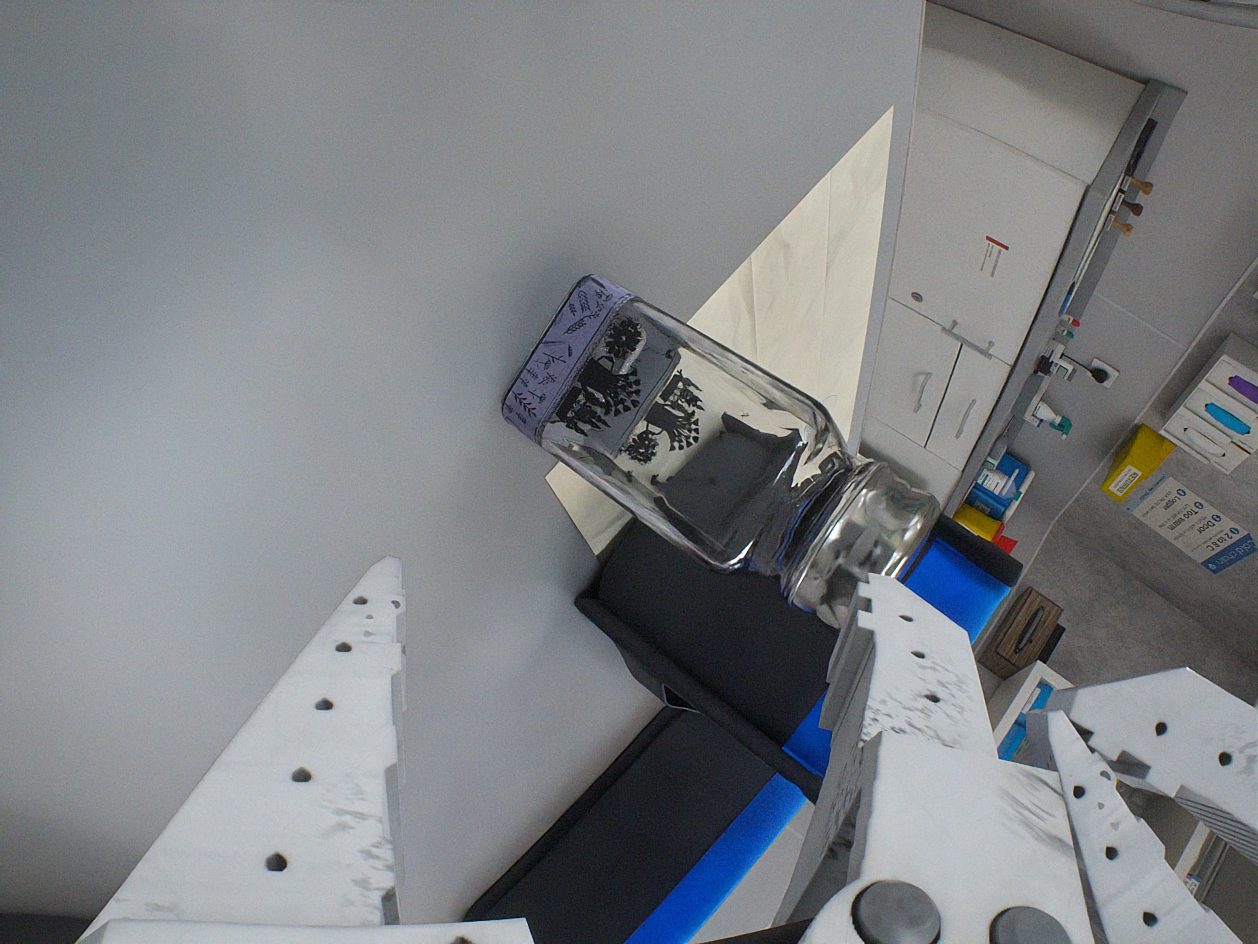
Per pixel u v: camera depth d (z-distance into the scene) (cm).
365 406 14.8
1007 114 110.3
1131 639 224.3
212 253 10.2
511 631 26.4
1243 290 125.0
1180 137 112.3
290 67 9.3
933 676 8.3
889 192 31.8
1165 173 120.4
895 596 10.3
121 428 10.4
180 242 9.6
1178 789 8.0
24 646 10.5
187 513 12.4
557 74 13.5
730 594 25.1
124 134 7.9
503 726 31.2
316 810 5.3
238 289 10.9
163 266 9.6
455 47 11.4
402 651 8.6
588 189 16.3
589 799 51.4
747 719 24.1
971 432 178.6
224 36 8.2
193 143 8.9
